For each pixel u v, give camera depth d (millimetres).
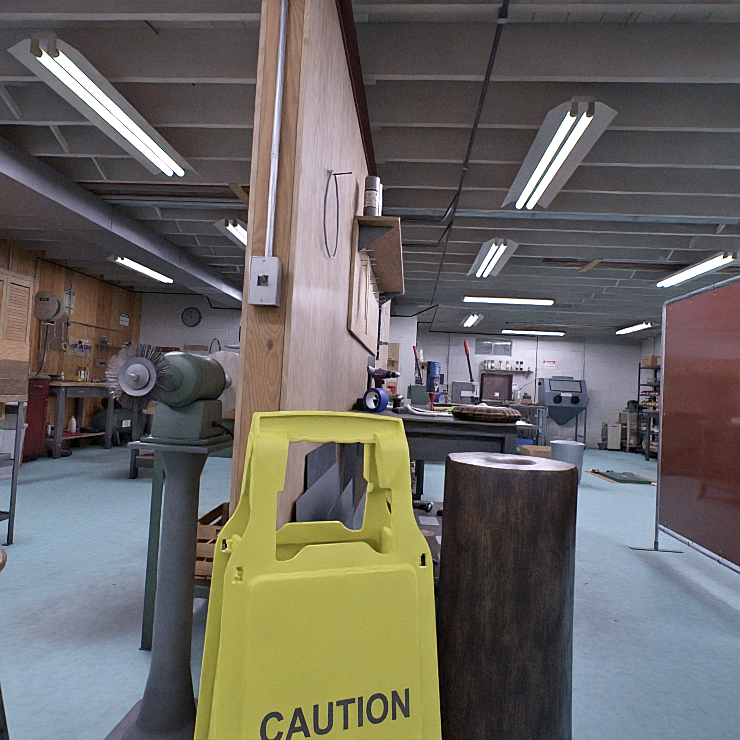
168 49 2365
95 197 3925
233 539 636
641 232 4123
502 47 2212
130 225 4422
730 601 2676
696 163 2925
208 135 3184
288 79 1238
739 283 2780
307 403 1460
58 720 1478
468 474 1425
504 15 1802
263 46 1248
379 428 662
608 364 11066
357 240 2290
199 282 6137
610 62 2176
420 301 7889
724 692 1815
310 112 1303
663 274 5672
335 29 1591
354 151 2185
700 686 1846
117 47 2383
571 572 1451
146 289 8256
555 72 2191
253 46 2336
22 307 5248
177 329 8480
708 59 2147
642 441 10756
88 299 7133
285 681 537
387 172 3465
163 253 5023
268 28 1247
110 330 7688
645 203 3731
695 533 3074
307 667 548
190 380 1337
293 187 1228
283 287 1218
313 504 1538
